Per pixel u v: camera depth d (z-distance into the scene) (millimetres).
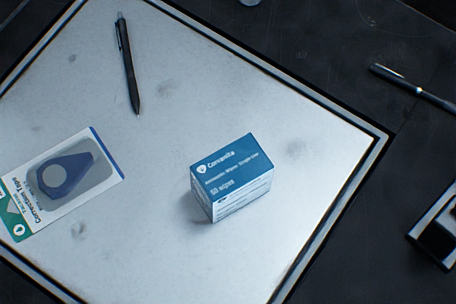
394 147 863
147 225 820
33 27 919
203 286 794
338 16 932
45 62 899
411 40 921
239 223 823
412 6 2083
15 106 875
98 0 936
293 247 813
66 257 804
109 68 897
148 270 800
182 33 918
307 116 876
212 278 798
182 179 842
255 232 819
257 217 826
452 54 914
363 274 802
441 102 876
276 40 917
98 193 832
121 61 901
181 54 907
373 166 911
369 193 840
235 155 782
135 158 852
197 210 828
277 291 857
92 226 819
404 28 928
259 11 933
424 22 932
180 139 862
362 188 928
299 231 821
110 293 789
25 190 832
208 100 882
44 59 901
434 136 869
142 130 866
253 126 870
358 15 934
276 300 791
